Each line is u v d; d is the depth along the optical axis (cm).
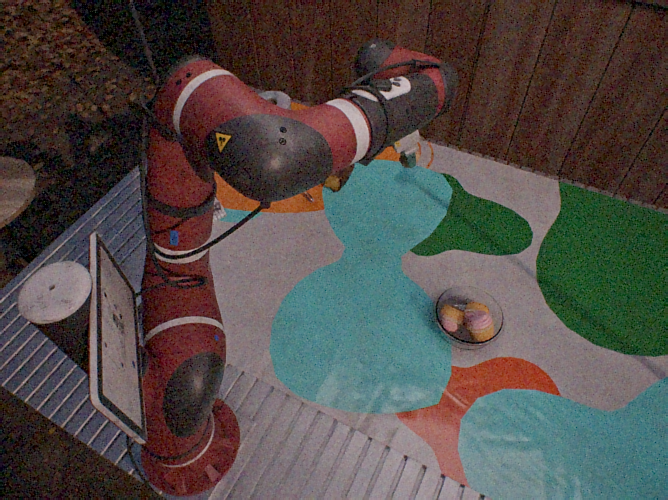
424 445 99.7
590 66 138.7
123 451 100.8
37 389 110.6
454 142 182.0
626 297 120.7
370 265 129.8
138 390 65.1
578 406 103.7
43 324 51.5
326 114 57.4
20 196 142.8
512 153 173.1
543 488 93.6
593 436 99.5
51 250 136.9
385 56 82.0
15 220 251.8
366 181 150.6
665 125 140.0
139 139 64.2
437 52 158.9
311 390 108.1
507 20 140.7
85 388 110.0
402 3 152.3
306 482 97.1
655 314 117.3
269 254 133.3
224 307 122.8
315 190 148.7
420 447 99.5
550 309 119.3
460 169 152.7
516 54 146.6
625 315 117.5
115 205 147.6
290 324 119.1
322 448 101.2
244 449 100.5
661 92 134.2
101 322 57.9
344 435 101.7
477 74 157.6
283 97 141.6
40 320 51.0
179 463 88.0
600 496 92.2
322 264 130.5
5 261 228.3
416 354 112.9
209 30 392.2
